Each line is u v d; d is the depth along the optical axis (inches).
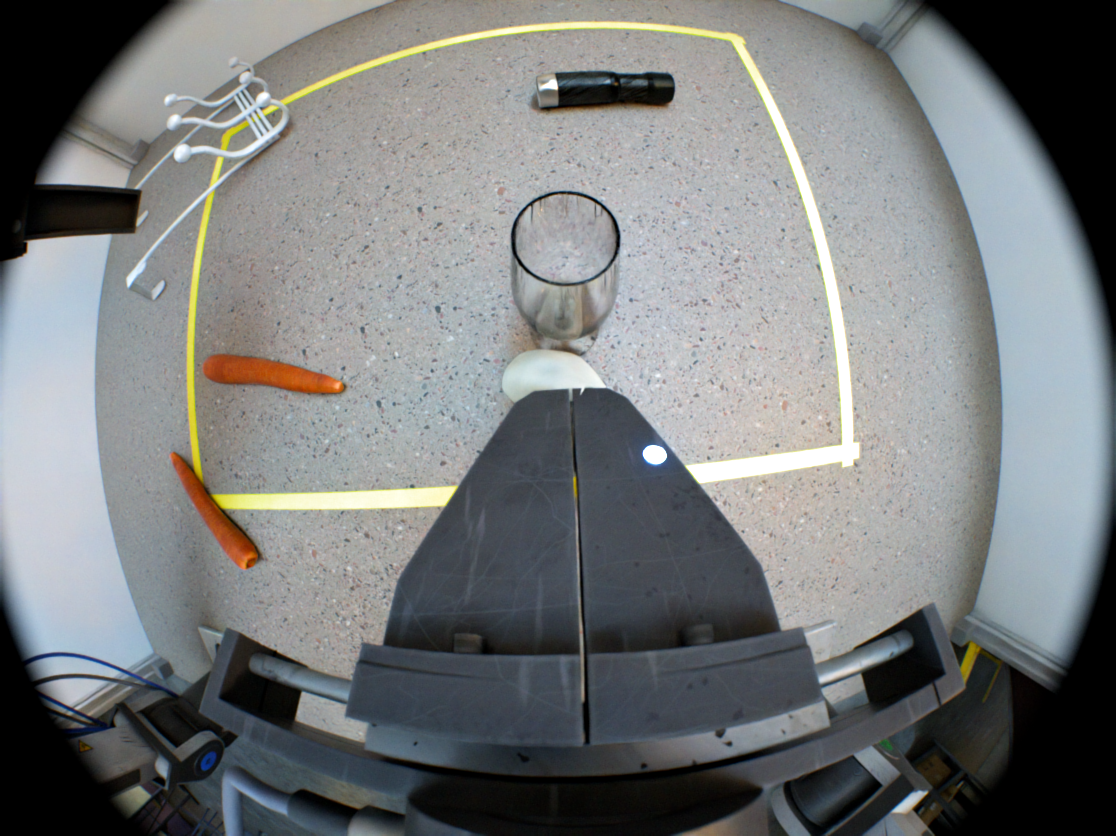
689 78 8.89
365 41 9.13
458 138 9.46
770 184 9.12
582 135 9.30
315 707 11.23
